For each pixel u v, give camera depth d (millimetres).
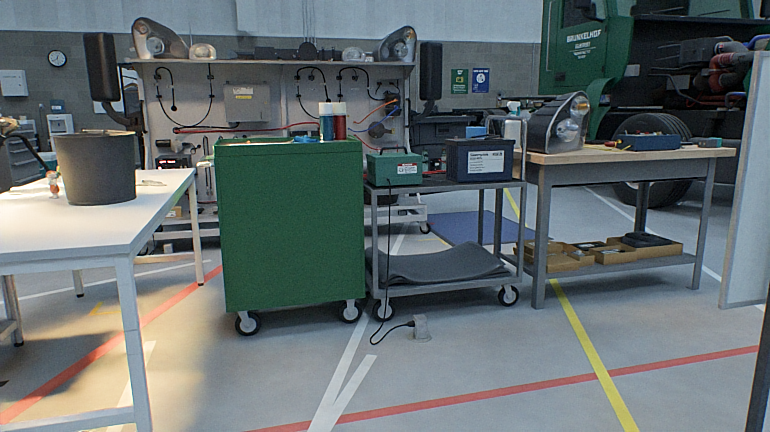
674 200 5121
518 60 11738
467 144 2514
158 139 4029
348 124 4402
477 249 2966
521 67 11795
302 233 2374
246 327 2445
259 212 2301
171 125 4032
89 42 3807
